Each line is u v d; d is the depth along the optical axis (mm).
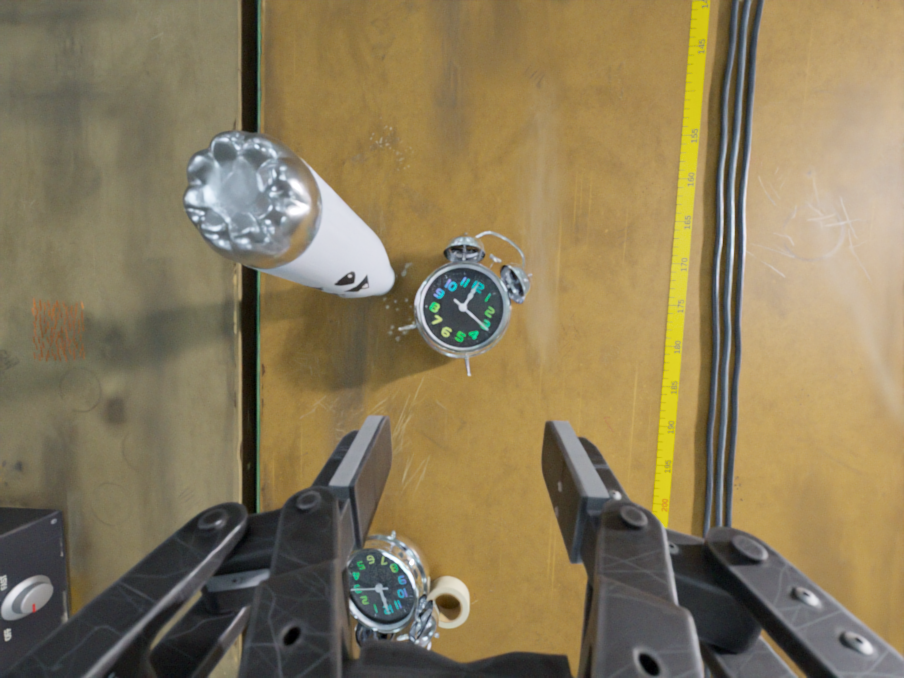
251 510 478
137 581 57
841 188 368
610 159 386
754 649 62
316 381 432
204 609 70
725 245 382
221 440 448
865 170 365
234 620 68
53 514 454
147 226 439
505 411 414
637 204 387
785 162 371
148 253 441
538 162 393
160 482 459
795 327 381
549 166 393
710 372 391
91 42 430
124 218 441
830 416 383
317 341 429
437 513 429
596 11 378
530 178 395
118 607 53
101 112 435
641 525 65
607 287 395
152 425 455
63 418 466
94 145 438
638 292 393
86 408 462
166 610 54
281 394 437
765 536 397
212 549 62
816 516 391
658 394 397
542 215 396
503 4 386
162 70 425
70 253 450
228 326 438
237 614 69
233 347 439
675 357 393
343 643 55
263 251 168
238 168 163
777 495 393
